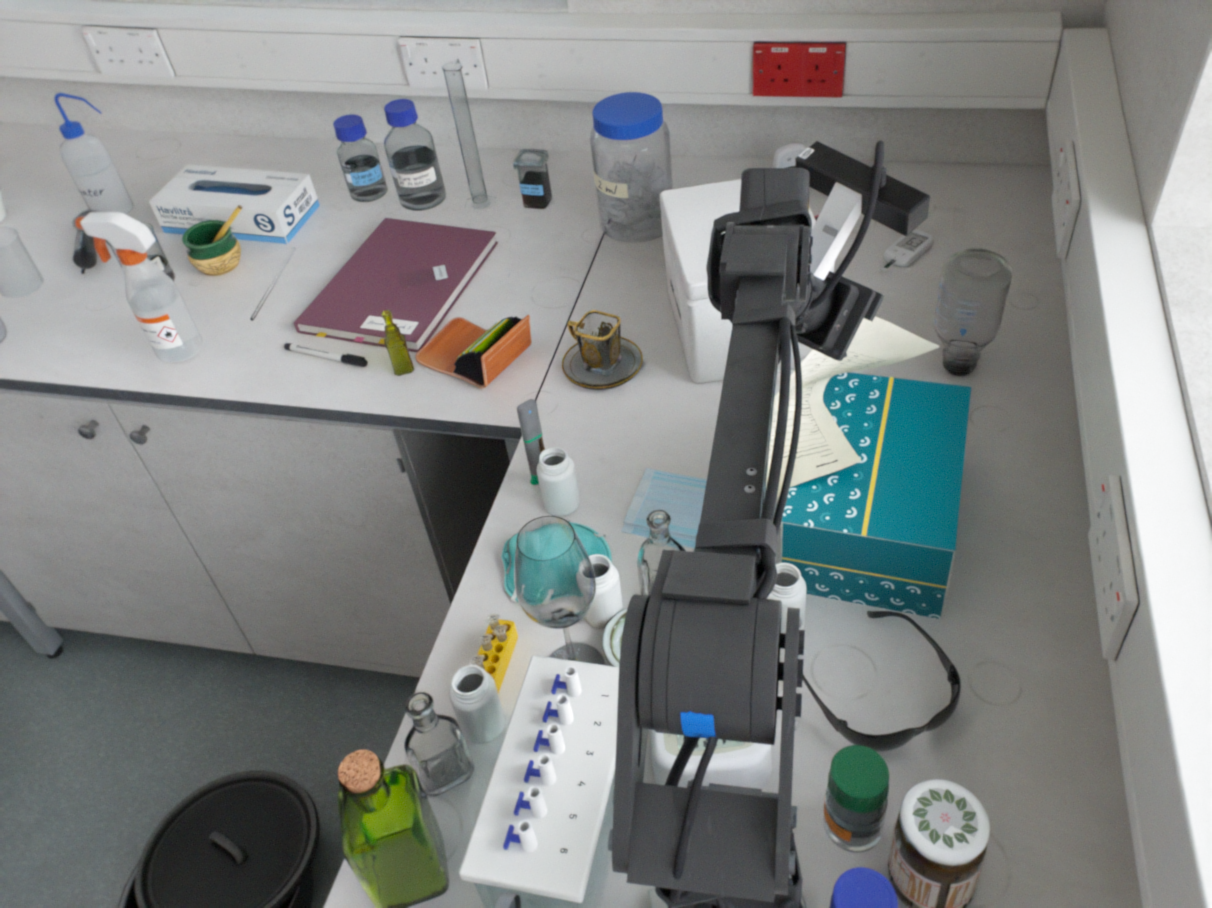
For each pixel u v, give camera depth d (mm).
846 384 1282
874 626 1170
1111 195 1274
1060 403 1397
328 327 1621
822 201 1795
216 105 2105
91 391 1607
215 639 2191
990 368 1457
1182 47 1168
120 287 1784
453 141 2038
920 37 1649
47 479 1899
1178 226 1211
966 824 879
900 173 1835
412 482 1690
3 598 2205
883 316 1559
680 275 1405
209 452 1740
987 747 1059
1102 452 1066
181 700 2258
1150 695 837
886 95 1726
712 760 1002
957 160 1840
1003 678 1112
